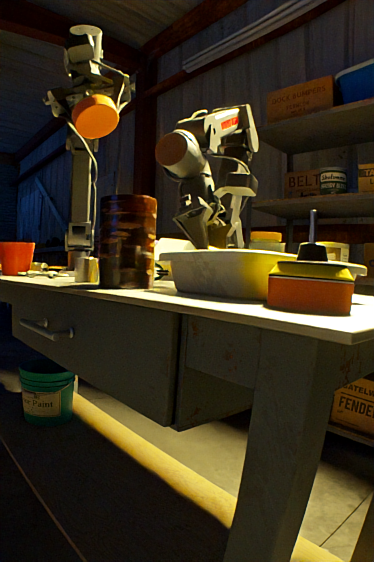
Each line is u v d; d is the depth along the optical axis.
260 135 1.945
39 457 1.171
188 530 0.823
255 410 0.271
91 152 0.873
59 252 5.751
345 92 1.475
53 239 5.966
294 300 0.261
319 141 1.877
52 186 6.386
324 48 2.025
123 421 2.010
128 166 4.287
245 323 0.230
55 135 6.215
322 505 1.179
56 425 1.435
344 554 0.911
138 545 0.770
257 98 2.600
